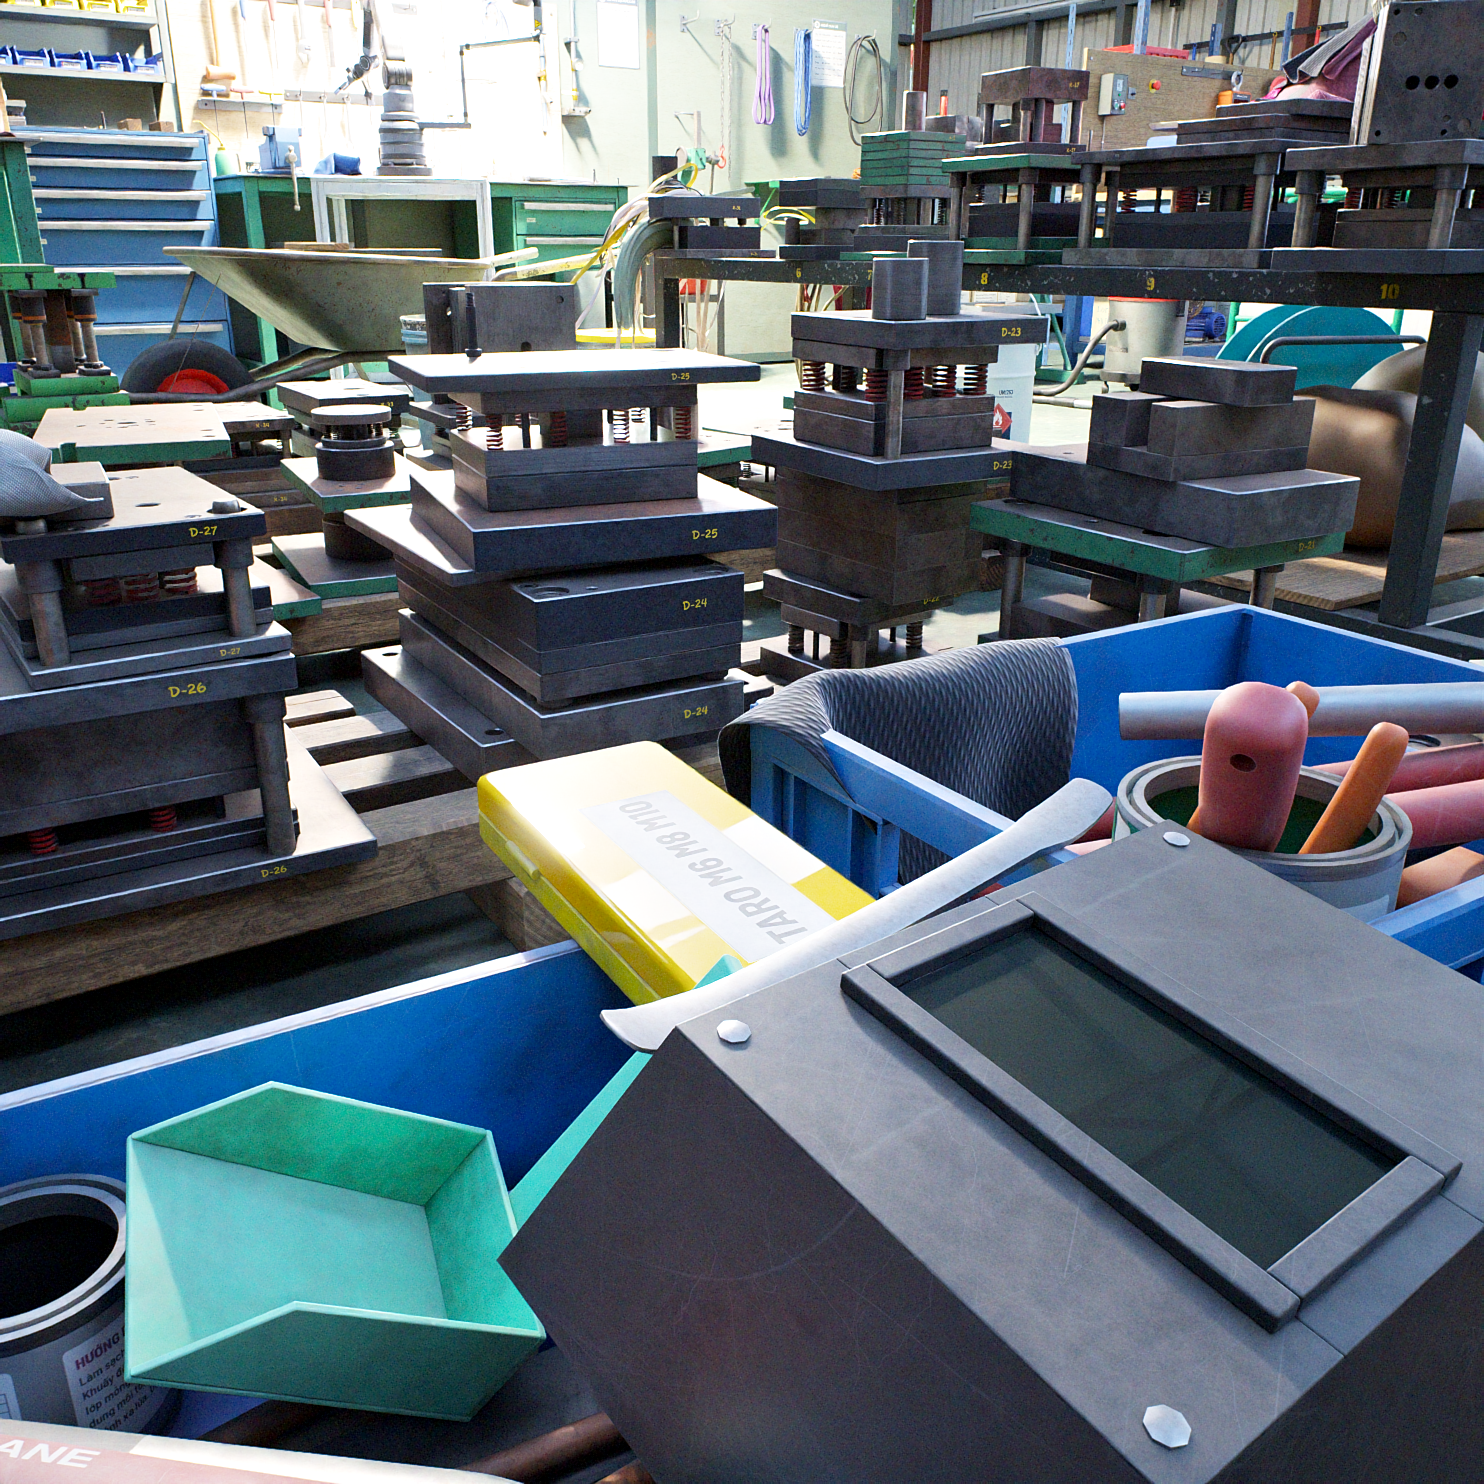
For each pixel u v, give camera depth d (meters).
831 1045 0.303
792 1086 0.289
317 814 1.150
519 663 1.195
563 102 6.175
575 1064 0.575
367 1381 0.412
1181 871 0.385
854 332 1.309
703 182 6.694
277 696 1.028
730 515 1.234
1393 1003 0.335
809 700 0.664
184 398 3.539
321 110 5.585
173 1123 0.442
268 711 1.026
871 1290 0.257
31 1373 0.398
